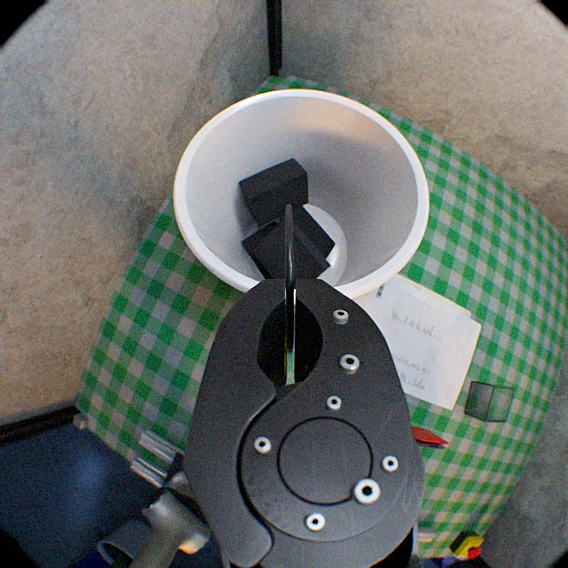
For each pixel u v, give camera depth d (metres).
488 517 0.373
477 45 0.260
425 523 0.382
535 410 0.431
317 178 0.416
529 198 0.533
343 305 0.106
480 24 0.208
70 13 0.081
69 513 0.979
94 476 1.095
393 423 0.058
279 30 0.429
